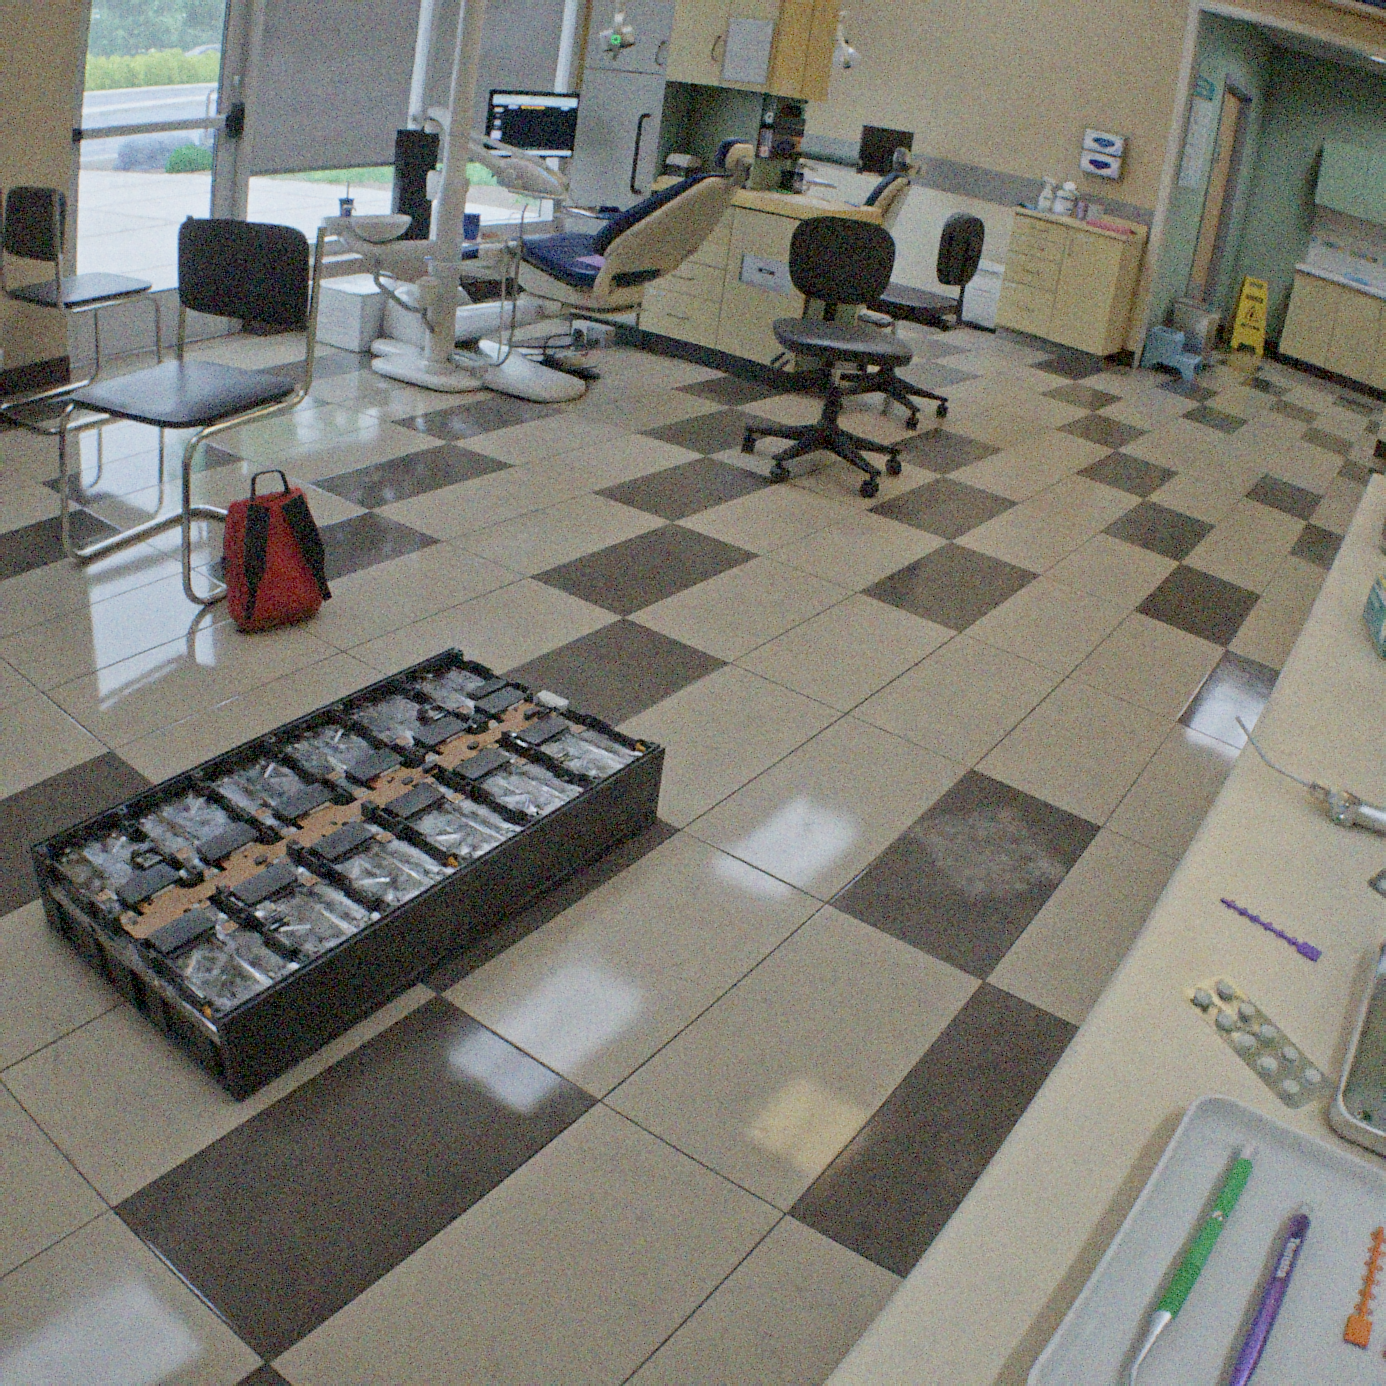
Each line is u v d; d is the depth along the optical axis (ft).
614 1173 4.960
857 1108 5.456
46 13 11.276
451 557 10.295
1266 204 28.251
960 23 22.000
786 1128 5.304
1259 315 28.607
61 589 8.967
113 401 8.466
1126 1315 1.296
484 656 8.832
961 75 22.489
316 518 10.738
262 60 15.016
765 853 7.160
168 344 15.889
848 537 11.864
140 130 13.740
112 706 7.589
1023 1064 5.808
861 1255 4.699
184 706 7.716
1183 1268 1.329
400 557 10.180
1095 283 21.257
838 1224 4.835
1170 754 8.839
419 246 13.982
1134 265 21.660
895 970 6.361
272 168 16.125
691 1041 5.735
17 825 6.341
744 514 12.043
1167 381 22.433
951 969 6.413
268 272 8.866
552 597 9.833
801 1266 4.621
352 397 14.176
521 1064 5.454
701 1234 4.722
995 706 9.146
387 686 7.329
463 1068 5.377
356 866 5.849
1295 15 17.981
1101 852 7.568
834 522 12.182
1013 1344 1.267
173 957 5.064
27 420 12.376
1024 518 13.191
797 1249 4.699
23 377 13.476
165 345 15.842
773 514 12.150
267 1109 4.954
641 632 9.475
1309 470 18.084
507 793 6.578
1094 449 16.458
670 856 7.020
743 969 6.241
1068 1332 1.248
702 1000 5.998
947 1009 6.127
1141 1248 1.393
